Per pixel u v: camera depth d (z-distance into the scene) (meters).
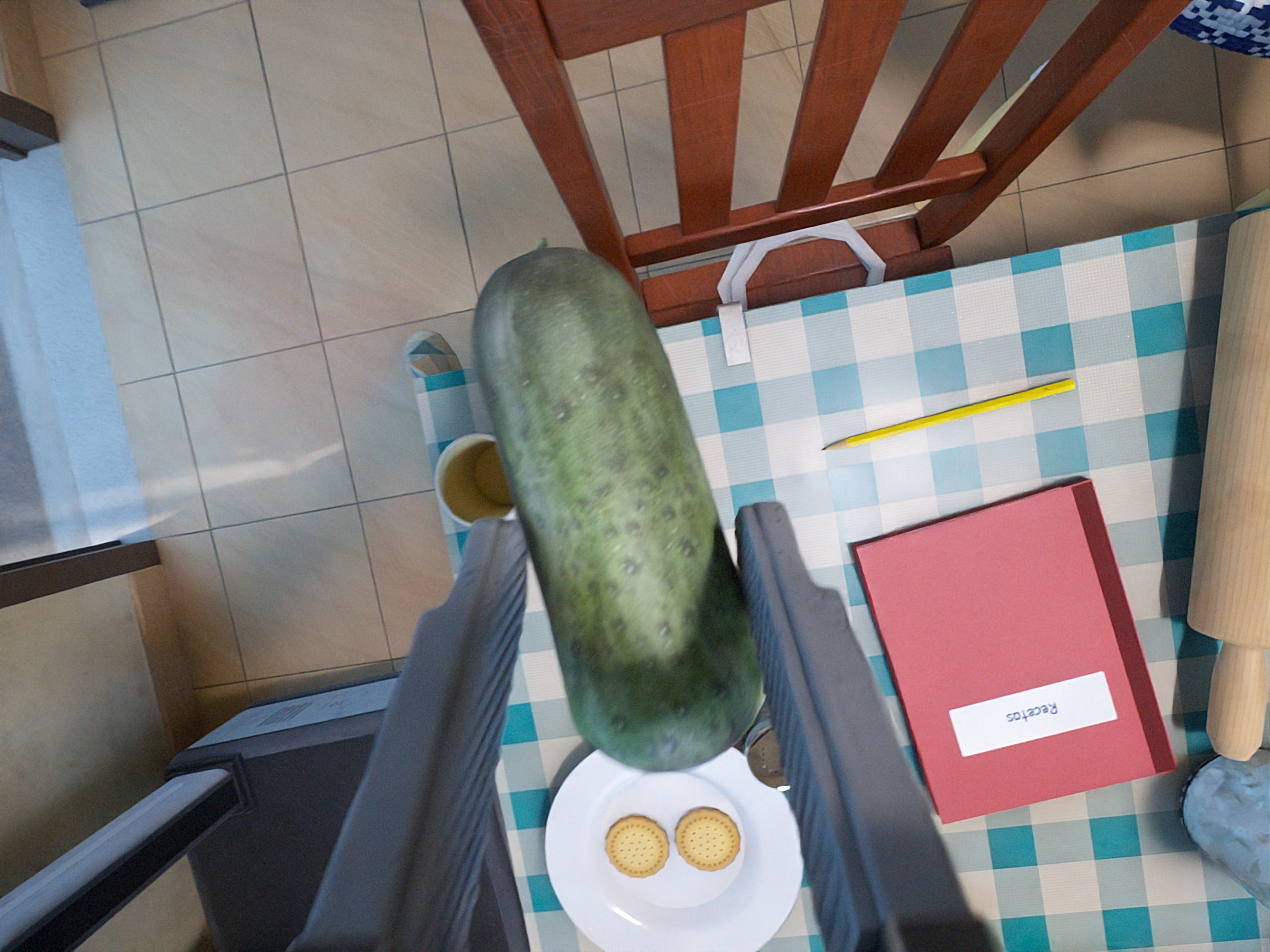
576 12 0.284
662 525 0.149
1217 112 1.063
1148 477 0.426
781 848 0.457
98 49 1.259
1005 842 0.458
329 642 1.319
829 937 0.093
